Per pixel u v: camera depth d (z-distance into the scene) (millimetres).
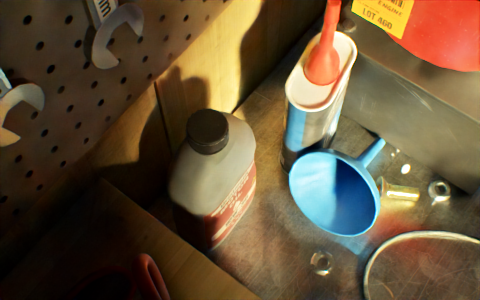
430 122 722
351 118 826
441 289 731
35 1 374
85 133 507
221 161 605
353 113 814
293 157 751
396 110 748
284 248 755
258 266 746
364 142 815
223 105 810
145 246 582
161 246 582
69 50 428
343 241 758
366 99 771
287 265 746
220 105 801
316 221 767
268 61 854
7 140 350
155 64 537
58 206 604
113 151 633
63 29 410
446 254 749
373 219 708
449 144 730
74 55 436
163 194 788
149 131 675
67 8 402
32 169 474
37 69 412
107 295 563
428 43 646
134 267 290
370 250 752
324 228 762
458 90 672
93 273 565
